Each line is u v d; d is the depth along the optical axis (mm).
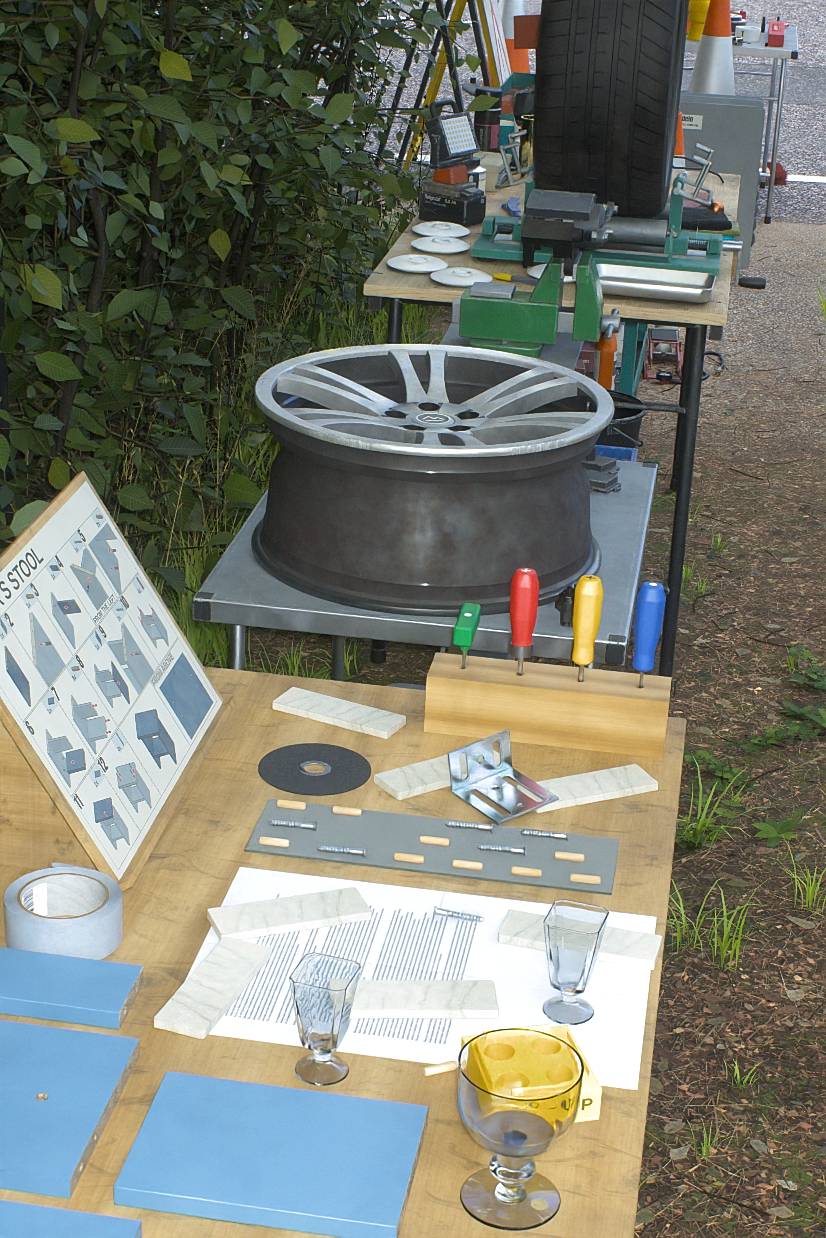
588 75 4031
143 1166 1690
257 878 2152
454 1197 1701
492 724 2463
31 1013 1903
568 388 3189
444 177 4648
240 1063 1857
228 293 4362
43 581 2212
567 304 4113
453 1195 1703
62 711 2134
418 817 2281
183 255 5669
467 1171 1733
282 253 5774
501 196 4981
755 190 7762
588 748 2455
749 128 7668
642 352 6107
